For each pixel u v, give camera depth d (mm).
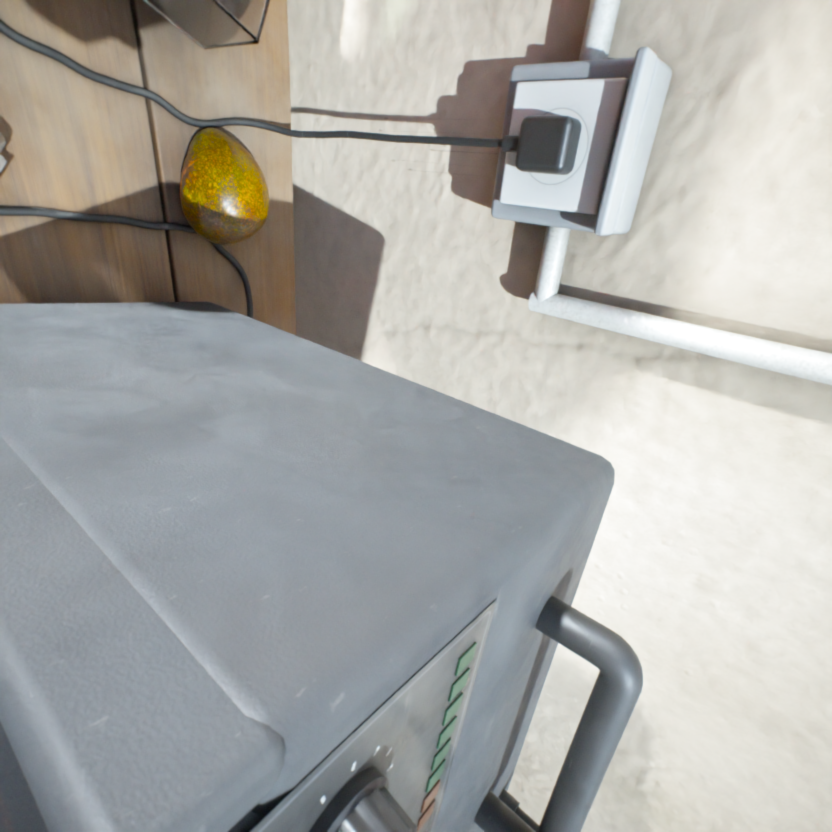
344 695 113
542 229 437
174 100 408
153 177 416
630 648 214
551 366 471
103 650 110
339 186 574
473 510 188
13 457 175
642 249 391
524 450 250
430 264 525
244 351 334
